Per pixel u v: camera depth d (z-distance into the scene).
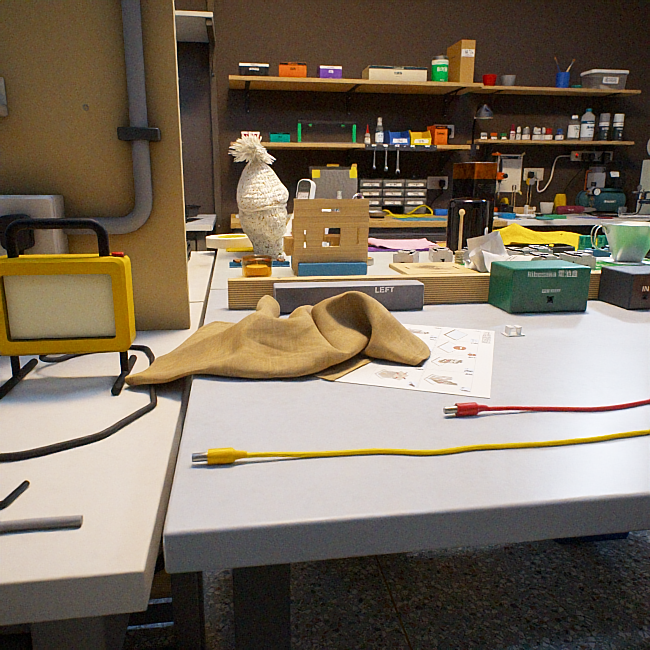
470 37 3.117
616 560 1.481
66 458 0.403
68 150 0.676
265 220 1.180
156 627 1.253
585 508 0.320
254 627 0.345
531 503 0.315
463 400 0.459
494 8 3.099
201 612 1.094
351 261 1.024
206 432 0.399
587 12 3.177
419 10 3.046
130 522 0.329
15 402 0.502
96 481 0.373
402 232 2.667
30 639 0.334
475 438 0.391
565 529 0.321
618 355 0.578
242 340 0.524
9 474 0.381
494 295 0.797
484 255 1.044
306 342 0.525
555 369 0.534
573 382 0.500
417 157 3.230
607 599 1.343
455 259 1.187
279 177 3.145
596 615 1.294
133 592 0.291
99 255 0.534
